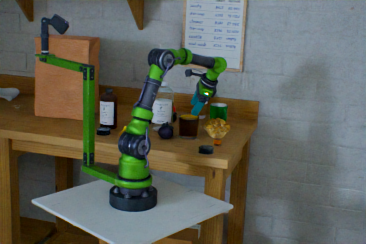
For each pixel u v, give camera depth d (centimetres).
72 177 317.0
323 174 278.6
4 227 264.8
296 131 277.5
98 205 208.2
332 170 276.9
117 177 207.1
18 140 254.7
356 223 279.4
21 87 313.6
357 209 278.1
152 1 283.8
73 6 296.1
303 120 275.7
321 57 266.5
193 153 227.4
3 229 265.2
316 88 270.5
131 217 199.7
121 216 200.1
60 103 266.7
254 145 285.3
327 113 271.3
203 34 278.6
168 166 236.5
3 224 264.6
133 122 203.9
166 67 206.0
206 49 279.9
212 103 268.1
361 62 261.7
